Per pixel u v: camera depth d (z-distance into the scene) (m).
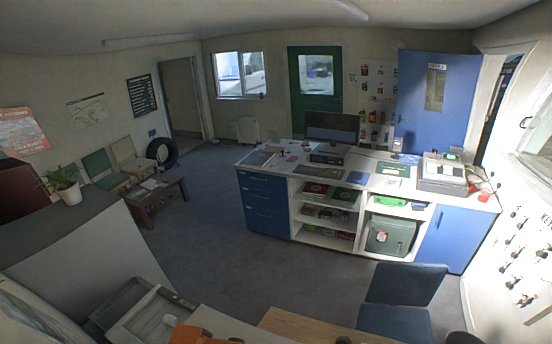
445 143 3.052
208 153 4.998
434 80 3.294
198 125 5.505
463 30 2.780
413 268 1.254
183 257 2.556
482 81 2.462
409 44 3.198
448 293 1.853
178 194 3.454
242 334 0.588
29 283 0.915
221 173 4.218
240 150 5.019
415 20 2.146
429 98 3.473
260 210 2.577
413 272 1.260
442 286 1.930
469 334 1.328
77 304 1.093
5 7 1.011
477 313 1.518
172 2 1.082
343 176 2.094
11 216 1.563
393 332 1.263
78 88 2.814
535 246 1.121
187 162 4.693
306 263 2.426
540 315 1.064
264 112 4.932
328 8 1.723
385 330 1.282
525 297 1.103
